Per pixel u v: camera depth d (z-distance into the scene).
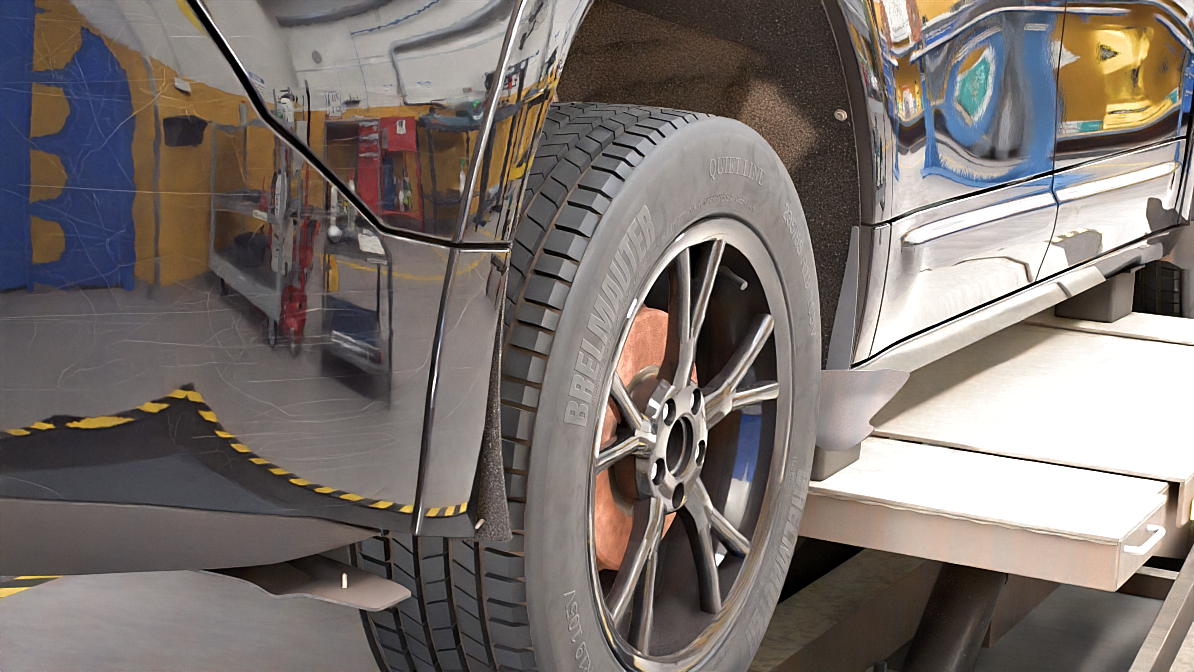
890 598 3.979
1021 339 4.041
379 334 1.798
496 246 1.900
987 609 3.467
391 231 1.906
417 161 1.788
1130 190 3.848
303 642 3.053
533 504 2.040
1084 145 3.578
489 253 1.869
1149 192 3.991
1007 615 4.173
